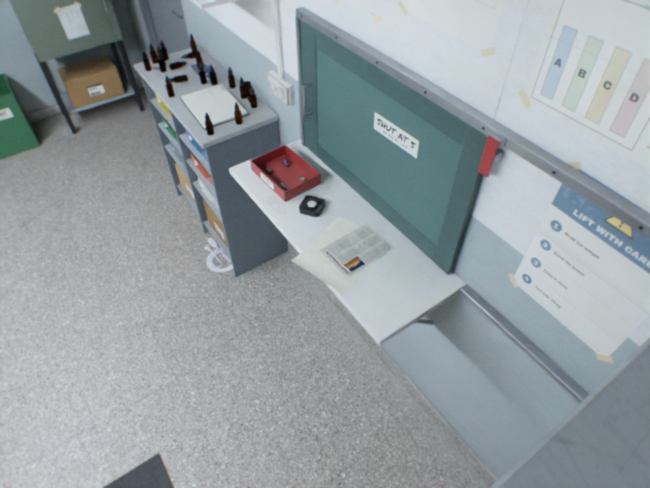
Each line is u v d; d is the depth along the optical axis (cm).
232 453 202.2
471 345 161.2
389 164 151.5
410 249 157.9
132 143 357.9
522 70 99.0
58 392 221.2
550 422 142.3
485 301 143.2
